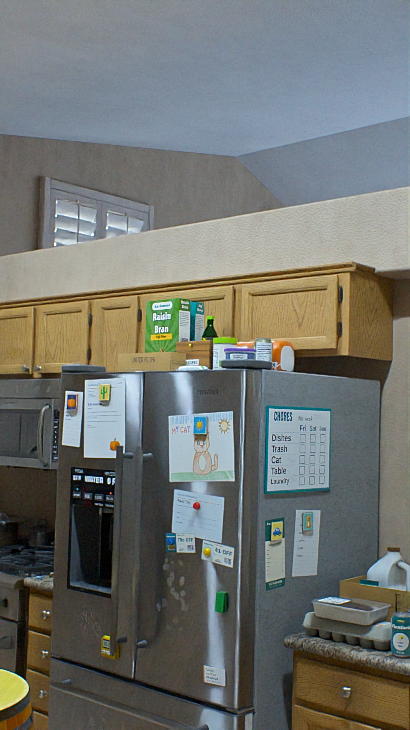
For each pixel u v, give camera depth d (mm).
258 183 7784
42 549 4399
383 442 3401
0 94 4812
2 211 5815
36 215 6016
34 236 6000
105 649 3110
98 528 3384
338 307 3211
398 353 3383
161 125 6008
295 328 3317
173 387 3001
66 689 3164
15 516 4641
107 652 3099
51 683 3221
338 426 3170
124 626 3082
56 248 4537
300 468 2989
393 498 3357
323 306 3240
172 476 2976
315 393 3072
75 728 3215
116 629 3033
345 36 4297
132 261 4154
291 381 2973
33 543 4425
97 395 3252
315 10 3863
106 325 4017
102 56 4270
